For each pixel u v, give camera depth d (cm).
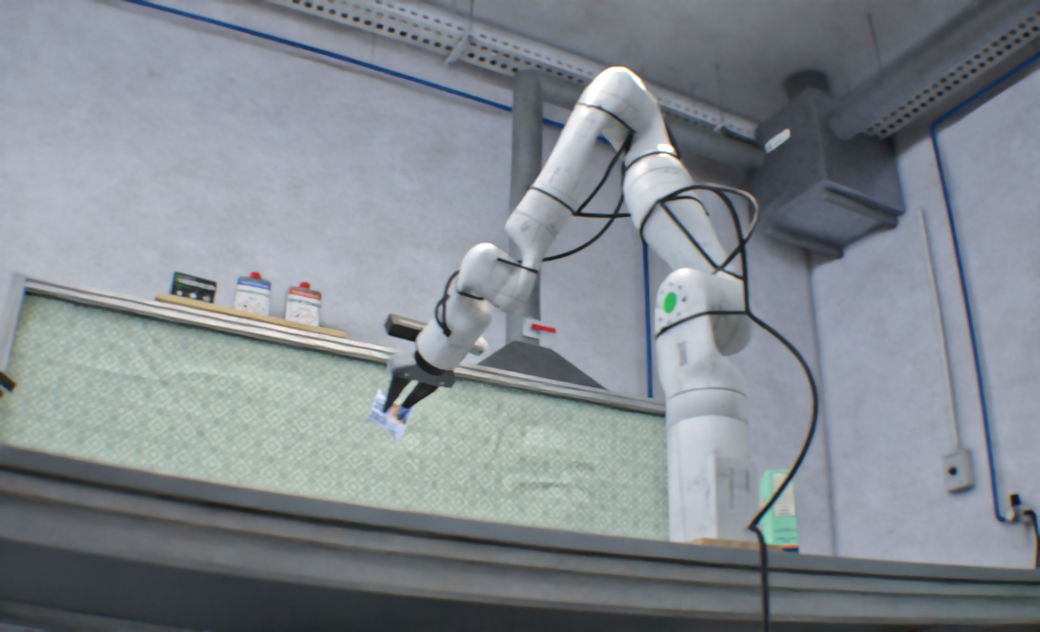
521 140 371.4
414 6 408.9
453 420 234.3
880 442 400.6
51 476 71.3
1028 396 335.3
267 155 350.0
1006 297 354.0
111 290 304.9
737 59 441.4
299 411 218.1
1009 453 337.9
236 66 357.0
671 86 462.9
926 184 404.6
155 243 317.8
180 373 208.8
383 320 348.5
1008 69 369.9
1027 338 341.0
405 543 82.8
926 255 394.0
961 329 372.3
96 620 176.6
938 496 365.0
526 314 341.5
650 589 92.9
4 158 301.3
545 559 88.1
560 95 390.4
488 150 398.7
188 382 208.9
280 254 338.6
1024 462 330.6
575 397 250.7
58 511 71.8
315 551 80.2
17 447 70.1
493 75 415.1
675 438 106.2
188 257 321.9
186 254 321.9
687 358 108.1
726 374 106.8
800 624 148.3
